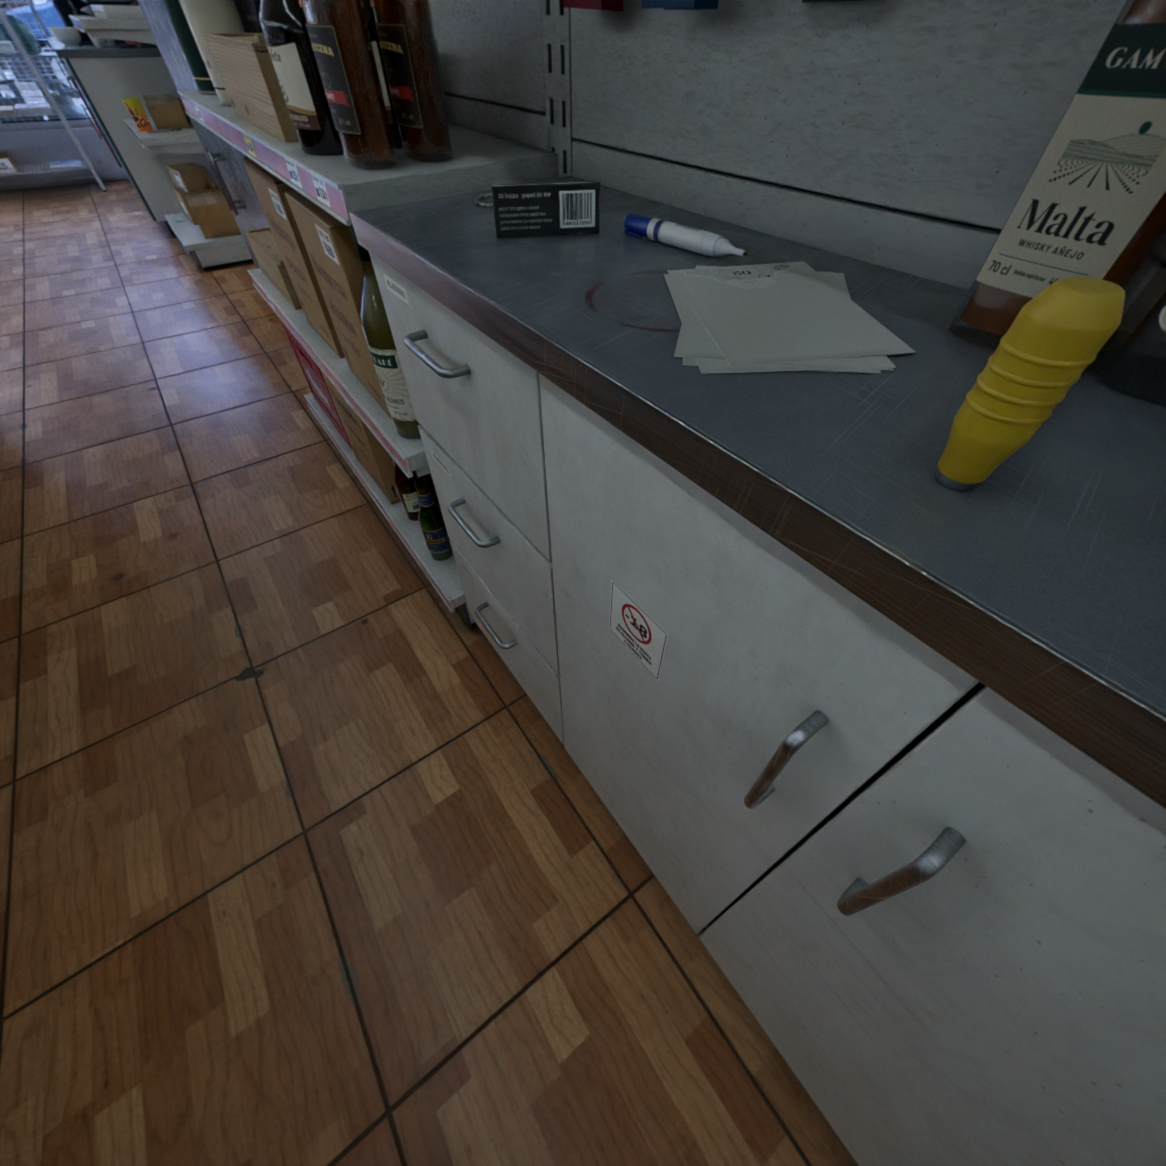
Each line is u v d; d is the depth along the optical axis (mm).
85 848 981
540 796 1027
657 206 617
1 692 1209
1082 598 204
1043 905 251
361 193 638
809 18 436
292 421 1996
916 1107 449
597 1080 759
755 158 519
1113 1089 267
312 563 1476
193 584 1427
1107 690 179
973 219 404
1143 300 353
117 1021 815
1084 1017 261
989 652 206
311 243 886
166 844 982
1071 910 240
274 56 674
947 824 277
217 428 1966
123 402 2101
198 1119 743
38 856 974
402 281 594
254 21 1185
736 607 343
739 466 272
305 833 991
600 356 354
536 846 966
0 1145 735
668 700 498
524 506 590
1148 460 264
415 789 1040
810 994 529
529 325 390
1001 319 337
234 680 1220
